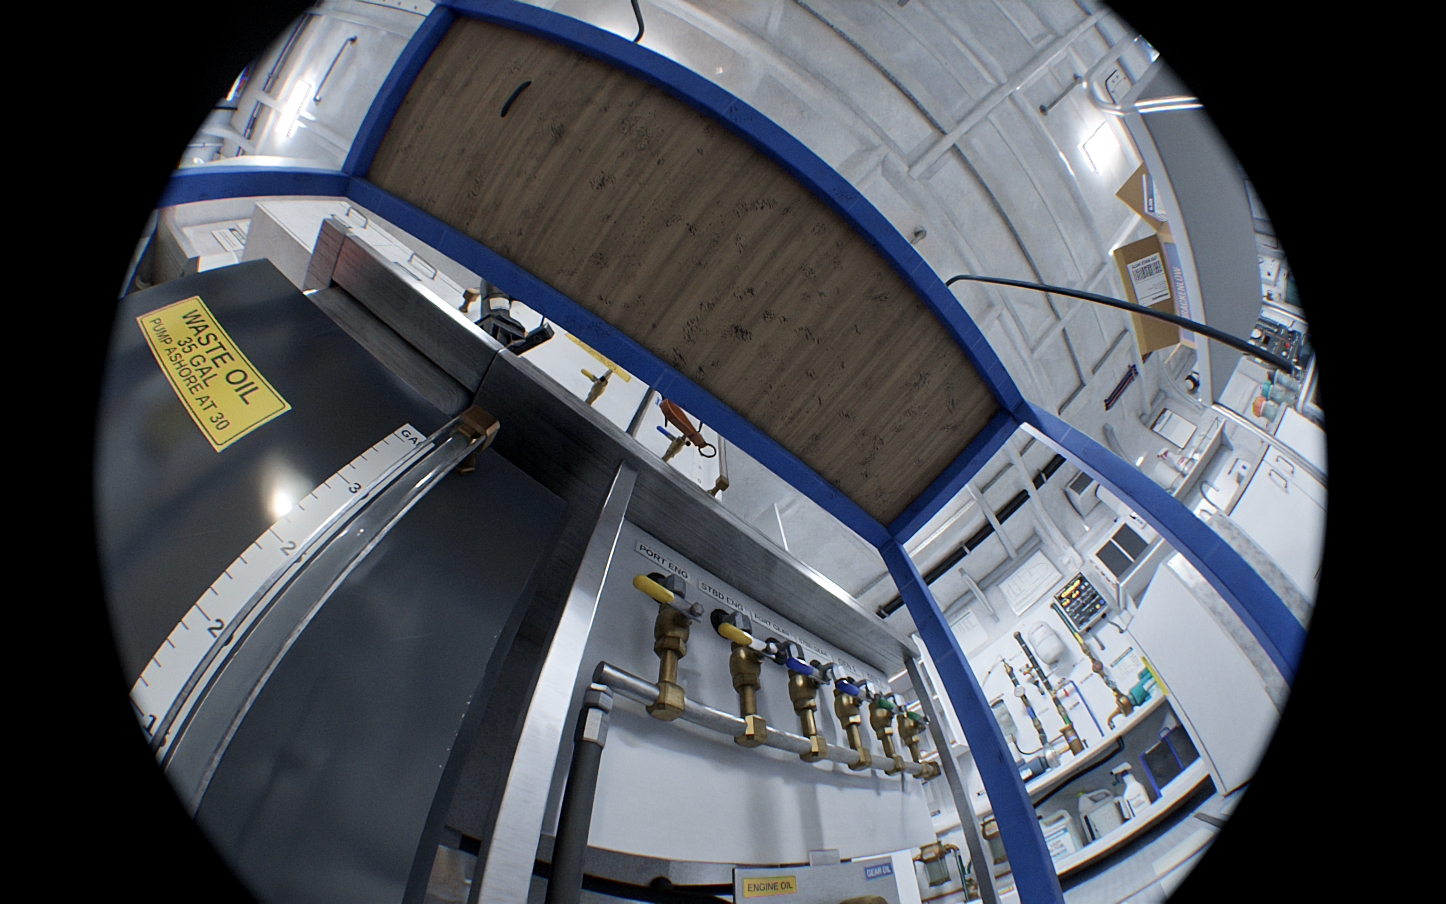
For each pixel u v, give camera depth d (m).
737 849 0.254
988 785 0.227
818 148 1.062
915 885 0.520
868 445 0.496
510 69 0.243
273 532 0.138
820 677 0.428
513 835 0.125
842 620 0.638
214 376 0.127
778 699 0.460
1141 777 0.661
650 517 0.522
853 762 0.394
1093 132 0.747
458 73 0.231
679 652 0.351
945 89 0.848
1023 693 1.445
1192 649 0.494
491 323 0.555
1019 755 1.305
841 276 0.389
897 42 0.759
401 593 0.195
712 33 0.806
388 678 0.154
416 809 0.114
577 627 0.258
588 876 0.259
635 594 0.431
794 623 0.638
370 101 0.740
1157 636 0.679
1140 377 1.361
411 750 0.136
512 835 0.125
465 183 0.316
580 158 0.317
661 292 0.401
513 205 0.339
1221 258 0.210
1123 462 0.258
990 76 0.756
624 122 0.298
